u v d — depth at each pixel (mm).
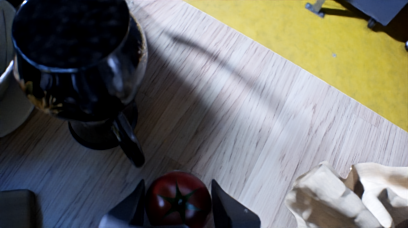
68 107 185
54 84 174
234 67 380
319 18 1780
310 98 395
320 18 1783
